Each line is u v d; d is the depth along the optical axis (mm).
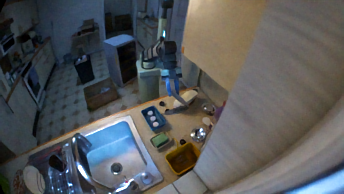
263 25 131
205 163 378
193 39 396
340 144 59
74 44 2192
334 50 82
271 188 120
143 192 479
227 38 299
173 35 2733
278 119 157
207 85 1071
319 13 79
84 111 1523
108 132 689
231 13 262
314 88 110
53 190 232
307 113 123
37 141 760
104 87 1921
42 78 1229
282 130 156
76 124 1318
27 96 701
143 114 813
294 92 130
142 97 1542
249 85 177
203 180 457
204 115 949
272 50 135
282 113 150
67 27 1753
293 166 103
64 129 1165
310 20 89
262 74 156
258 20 224
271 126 168
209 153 334
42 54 1194
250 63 164
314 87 110
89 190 409
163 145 684
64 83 1727
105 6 3630
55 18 1313
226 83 353
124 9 4362
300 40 106
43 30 1172
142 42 3195
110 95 1778
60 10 1309
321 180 70
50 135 969
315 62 102
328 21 75
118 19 4250
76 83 1849
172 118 861
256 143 199
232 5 251
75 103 1546
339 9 61
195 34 381
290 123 144
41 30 1116
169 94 591
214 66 366
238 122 216
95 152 649
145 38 2908
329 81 95
